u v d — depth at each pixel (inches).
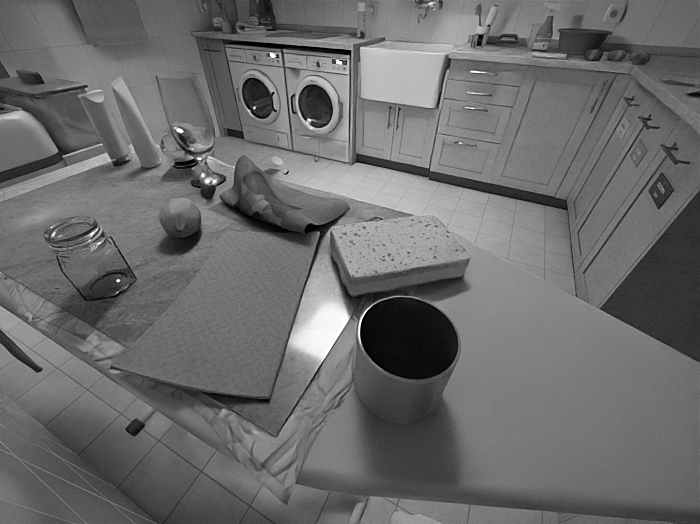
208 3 108.85
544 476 9.20
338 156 110.42
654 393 11.21
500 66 75.01
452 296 14.70
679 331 44.06
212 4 103.46
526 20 85.25
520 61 71.74
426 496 9.05
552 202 89.50
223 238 17.37
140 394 11.11
